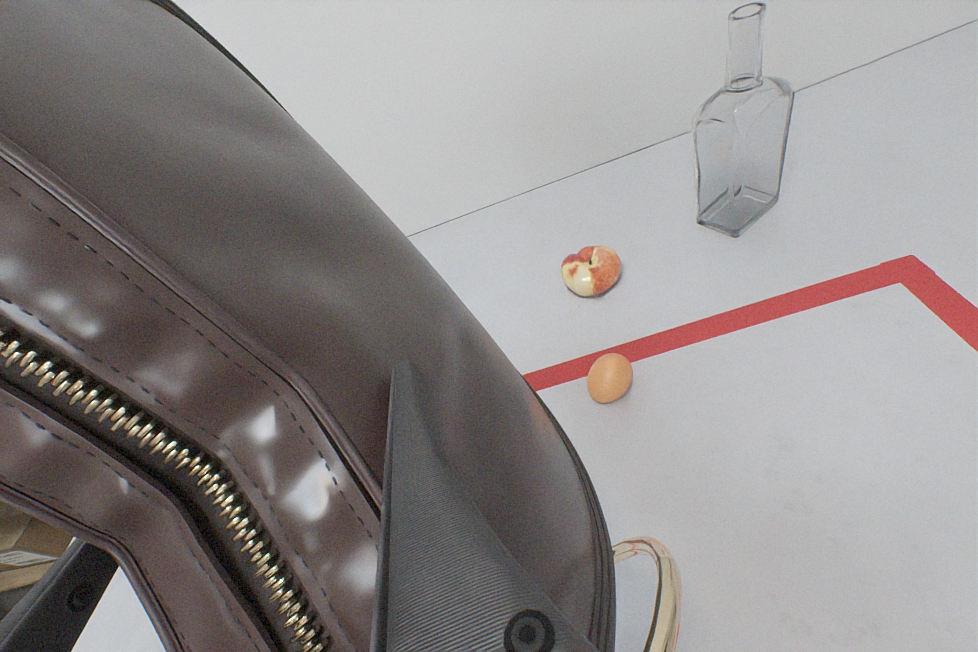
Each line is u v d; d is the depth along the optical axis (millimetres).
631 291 580
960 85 595
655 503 419
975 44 629
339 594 77
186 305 77
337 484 81
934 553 336
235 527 83
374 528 80
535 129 715
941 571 329
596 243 656
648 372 503
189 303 77
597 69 656
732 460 418
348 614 76
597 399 481
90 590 91
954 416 381
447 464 68
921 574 331
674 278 568
